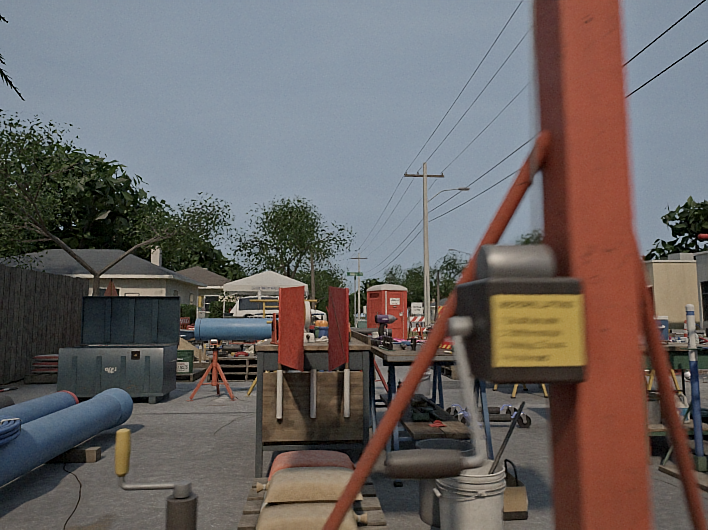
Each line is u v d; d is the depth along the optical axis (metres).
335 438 3.052
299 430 3.039
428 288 26.987
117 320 6.758
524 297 0.621
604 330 0.657
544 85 0.747
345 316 3.078
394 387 3.348
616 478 0.639
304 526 2.075
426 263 27.125
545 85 0.744
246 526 2.219
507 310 0.618
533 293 0.623
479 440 0.576
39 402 4.093
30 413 3.870
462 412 4.759
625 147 0.685
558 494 0.696
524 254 0.675
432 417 3.698
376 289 19.804
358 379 3.098
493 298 0.618
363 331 6.671
